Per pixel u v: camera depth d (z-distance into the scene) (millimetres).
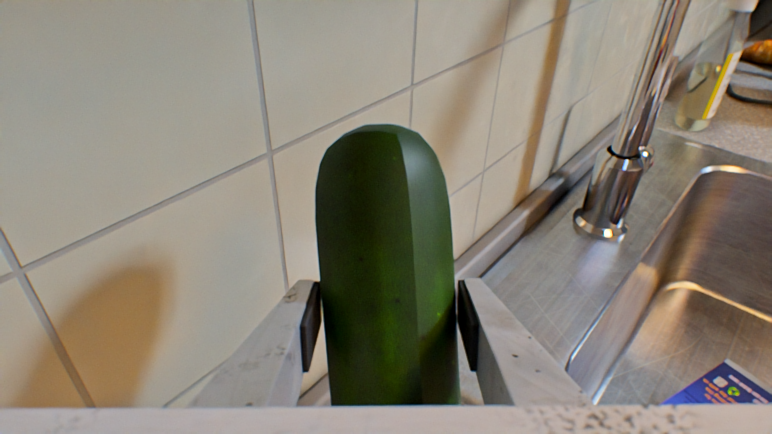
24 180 153
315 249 278
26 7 136
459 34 302
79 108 156
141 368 217
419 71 286
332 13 219
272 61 205
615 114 654
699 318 655
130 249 190
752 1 609
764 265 639
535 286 447
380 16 243
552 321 415
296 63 215
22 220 157
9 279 161
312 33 215
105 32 153
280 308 155
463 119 348
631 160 460
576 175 570
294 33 208
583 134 581
